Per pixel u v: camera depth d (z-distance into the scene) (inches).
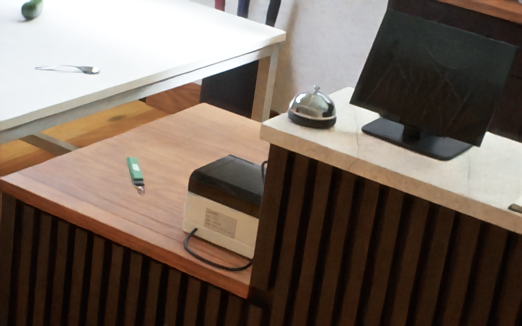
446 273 81.56
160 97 201.07
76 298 99.40
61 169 103.60
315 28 183.26
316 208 84.92
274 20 181.91
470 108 82.97
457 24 150.23
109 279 96.96
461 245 79.68
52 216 98.71
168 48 129.18
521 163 84.26
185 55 127.83
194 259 92.10
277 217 86.77
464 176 80.78
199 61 127.51
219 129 116.54
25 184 100.03
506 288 79.72
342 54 181.93
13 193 100.10
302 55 185.62
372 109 85.82
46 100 111.16
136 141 111.23
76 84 115.88
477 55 83.55
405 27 86.10
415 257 81.72
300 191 85.27
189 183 104.44
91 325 99.27
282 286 88.14
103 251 96.55
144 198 100.59
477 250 79.59
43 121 110.77
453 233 80.24
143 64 123.54
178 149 110.83
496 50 83.08
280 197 86.20
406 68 85.43
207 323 92.73
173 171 106.27
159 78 122.64
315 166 85.15
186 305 93.38
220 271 90.93
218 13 143.26
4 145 180.60
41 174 102.17
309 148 83.18
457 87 83.65
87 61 122.14
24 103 109.80
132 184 102.75
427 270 81.50
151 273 94.45
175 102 199.69
